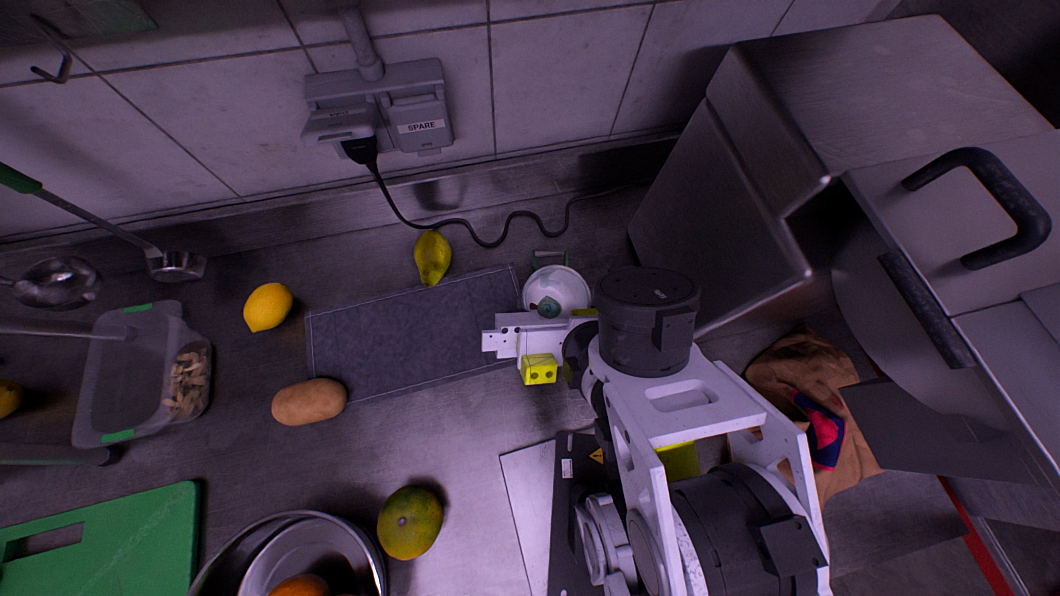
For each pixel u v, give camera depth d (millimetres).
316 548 457
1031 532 488
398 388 533
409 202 595
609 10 409
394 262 614
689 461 228
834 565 468
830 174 272
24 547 455
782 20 473
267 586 442
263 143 463
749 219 350
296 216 563
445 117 428
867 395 335
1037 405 201
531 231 643
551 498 479
